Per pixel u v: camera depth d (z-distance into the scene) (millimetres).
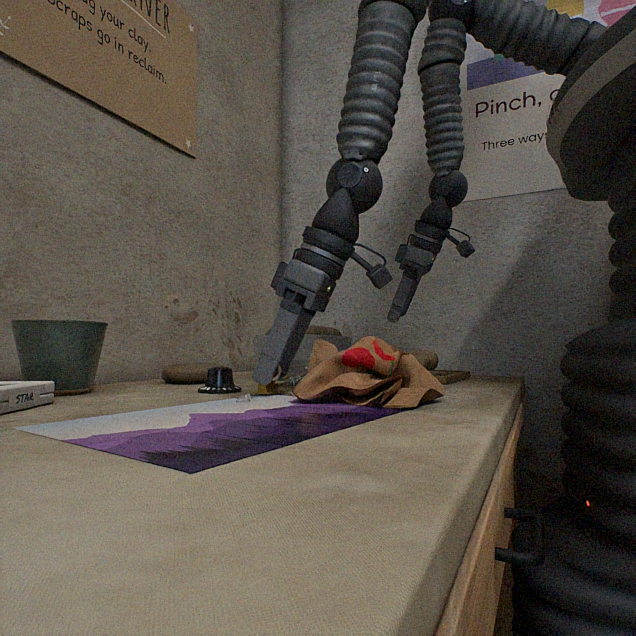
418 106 1127
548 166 987
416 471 231
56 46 690
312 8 1274
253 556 138
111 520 165
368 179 533
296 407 463
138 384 731
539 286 992
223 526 160
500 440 387
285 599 114
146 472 228
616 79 505
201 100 996
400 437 317
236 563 133
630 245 600
